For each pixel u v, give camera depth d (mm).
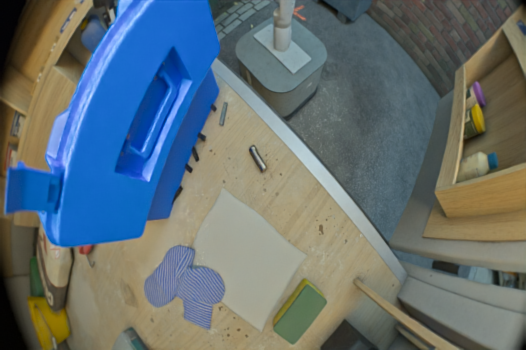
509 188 91
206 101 405
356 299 365
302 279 378
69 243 85
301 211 405
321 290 373
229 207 406
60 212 73
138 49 128
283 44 773
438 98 1160
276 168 421
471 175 224
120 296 352
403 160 1046
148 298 353
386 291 365
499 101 168
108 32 90
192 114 365
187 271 342
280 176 418
